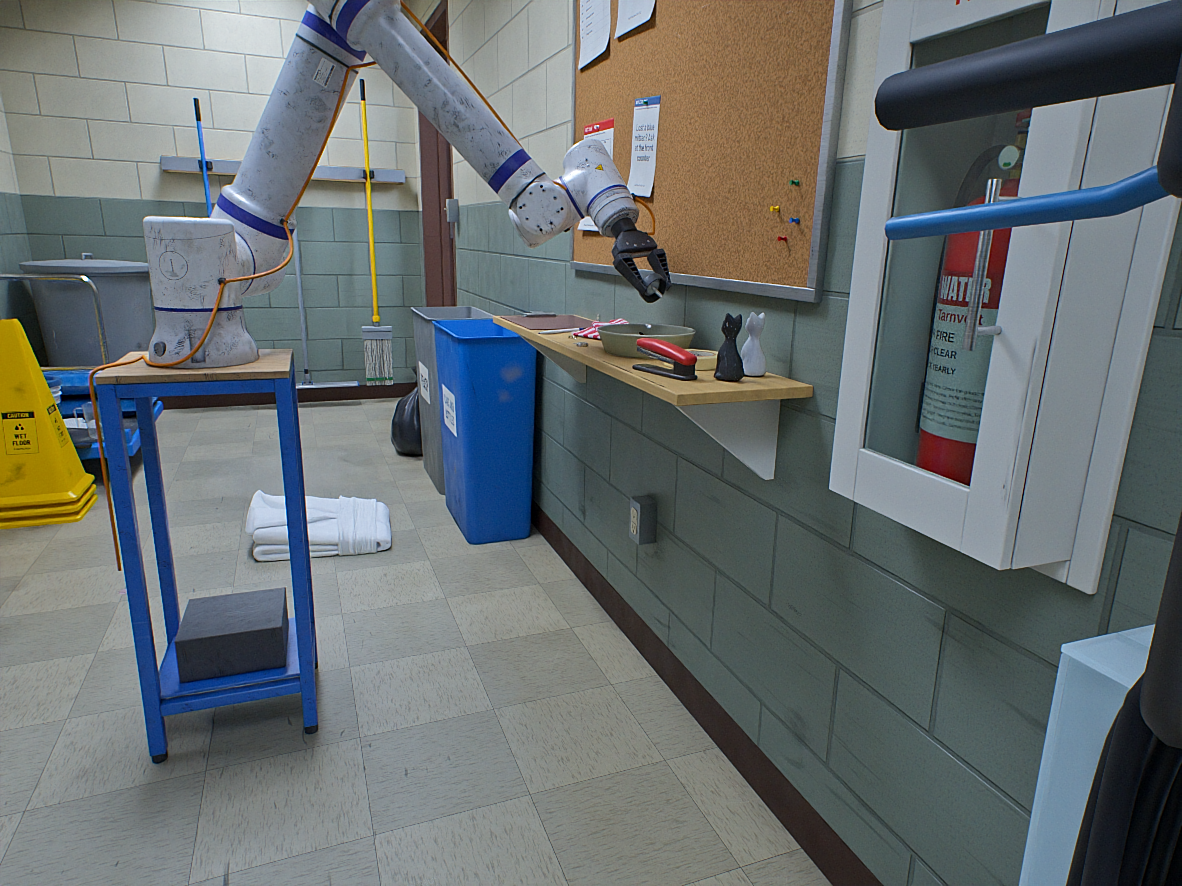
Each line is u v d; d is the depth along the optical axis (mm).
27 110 4143
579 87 2166
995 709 1010
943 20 865
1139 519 819
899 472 975
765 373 1415
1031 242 782
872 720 1235
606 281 2121
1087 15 717
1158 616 195
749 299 1468
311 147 1625
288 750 1681
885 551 1175
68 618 2226
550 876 1367
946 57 996
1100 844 229
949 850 1107
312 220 4758
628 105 1876
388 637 2146
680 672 1865
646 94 1782
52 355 4024
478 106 1465
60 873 1367
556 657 2061
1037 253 777
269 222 1640
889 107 385
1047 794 375
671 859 1410
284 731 1743
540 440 2826
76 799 1537
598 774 1622
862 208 1002
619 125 1934
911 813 1171
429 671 1985
